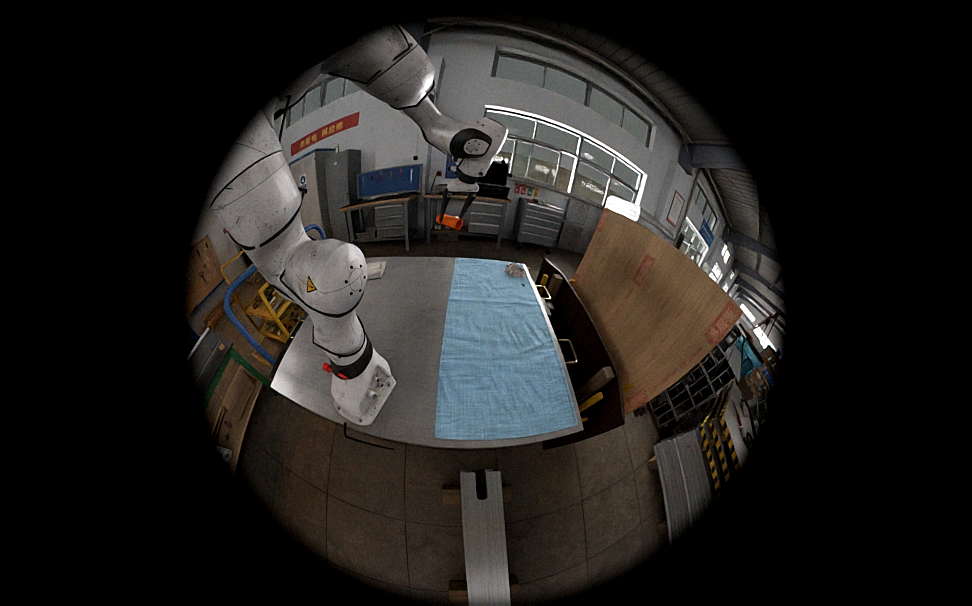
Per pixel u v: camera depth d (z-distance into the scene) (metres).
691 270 0.279
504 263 0.955
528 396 0.434
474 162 0.350
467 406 0.398
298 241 0.146
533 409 0.406
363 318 0.553
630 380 0.524
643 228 0.486
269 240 0.076
